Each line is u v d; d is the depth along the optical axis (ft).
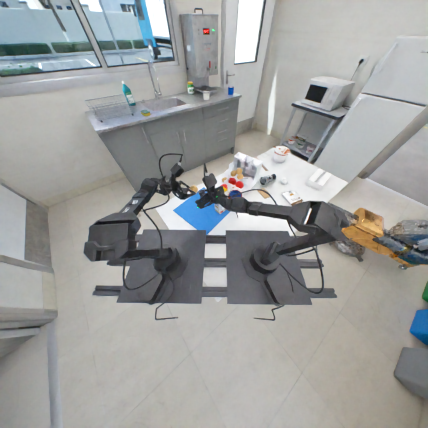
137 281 2.173
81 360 3.448
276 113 9.409
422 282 4.539
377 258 4.999
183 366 3.397
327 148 6.404
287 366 3.406
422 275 4.667
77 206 6.339
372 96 4.704
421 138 10.358
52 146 5.206
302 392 3.167
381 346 3.628
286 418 2.956
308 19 6.309
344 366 3.412
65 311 4.031
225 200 1.742
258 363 3.434
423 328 3.580
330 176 3.947
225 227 2.937
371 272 4.715
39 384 3.215
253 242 2.573
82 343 3.630
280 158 4.158
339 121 7.180
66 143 5.377
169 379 3.271
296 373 3.339
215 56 5.807
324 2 5.754
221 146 7.920
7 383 3.221
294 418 2.957
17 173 5.109
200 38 5.165
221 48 6.426
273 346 3.617
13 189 5.098
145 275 2.059
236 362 3.442
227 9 5.713
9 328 3.221
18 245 4.112
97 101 5.169
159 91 6.078
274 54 7.906
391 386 3.227
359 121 5.214
